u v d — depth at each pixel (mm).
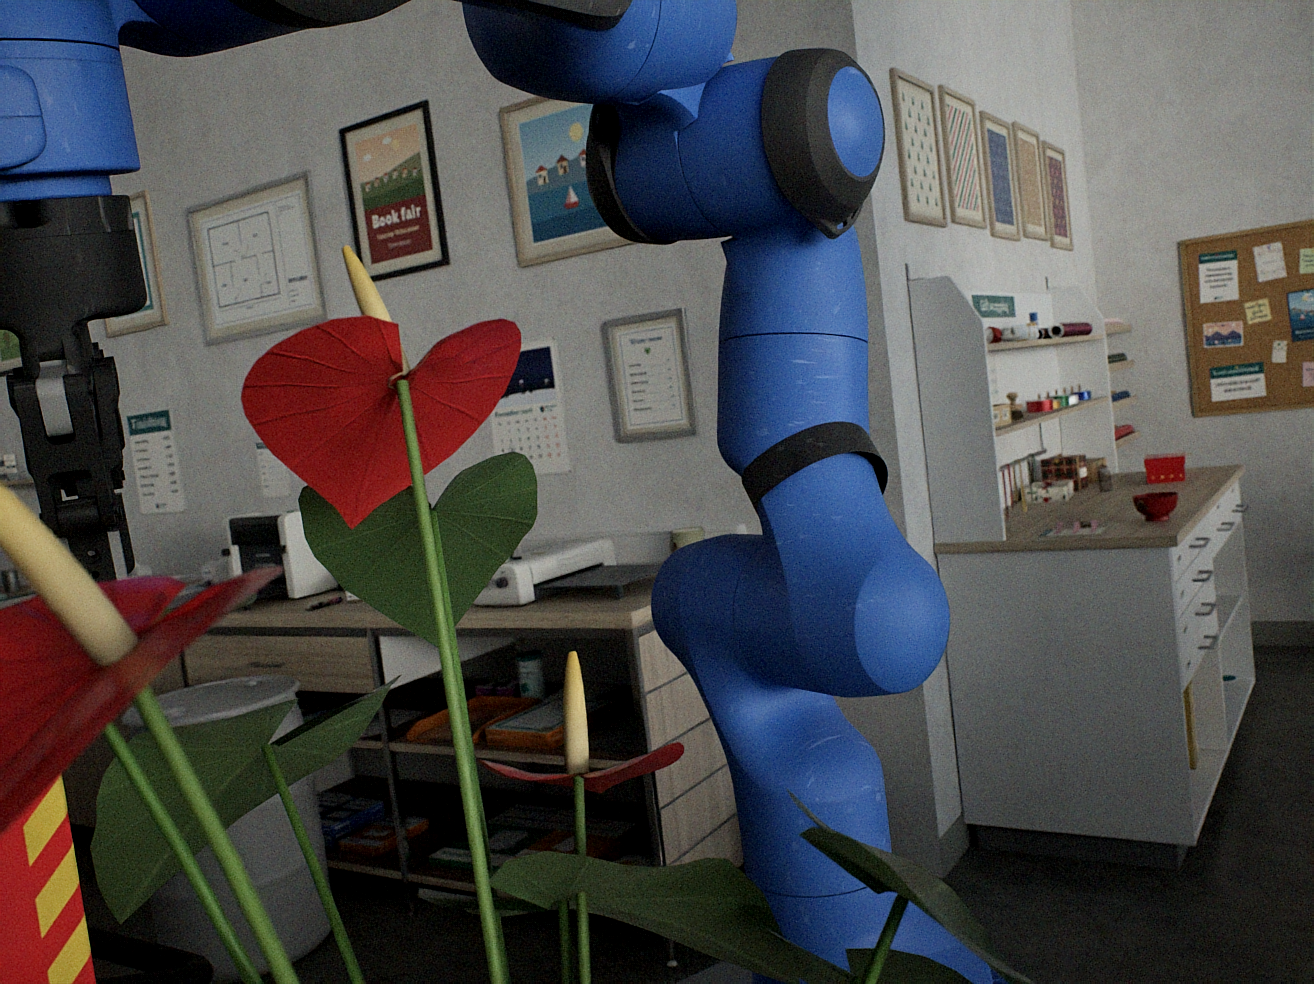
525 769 3995
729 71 749
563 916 305
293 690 3230
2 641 185
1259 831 3261
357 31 3959
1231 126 4945
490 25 623
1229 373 5065
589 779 333
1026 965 2699
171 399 4780
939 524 3289
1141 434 5303
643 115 748
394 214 3967
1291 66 4799
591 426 3651
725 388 834
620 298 3528
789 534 781
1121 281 5261
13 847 683
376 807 3796
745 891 316
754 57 3188
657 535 3511
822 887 812
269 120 4249
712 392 3400
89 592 169
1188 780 3021
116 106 451
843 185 728
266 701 3119
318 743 373
